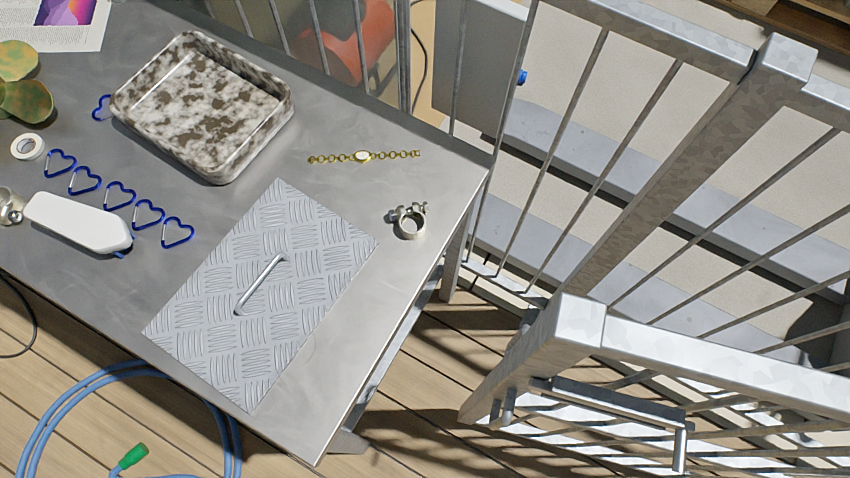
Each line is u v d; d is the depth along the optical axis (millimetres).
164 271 806
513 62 812
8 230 824
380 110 930
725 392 1363
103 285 795
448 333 1584
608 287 1564
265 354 757
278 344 763
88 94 926
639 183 1703
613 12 600
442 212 857
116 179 864
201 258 815
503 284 1512
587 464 1454
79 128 899
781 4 2110
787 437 1374
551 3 633
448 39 843
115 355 1531
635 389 1536
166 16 999
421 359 1552
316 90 943
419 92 1909
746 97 591
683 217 1662
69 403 1459
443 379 1531
